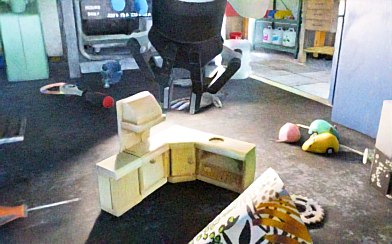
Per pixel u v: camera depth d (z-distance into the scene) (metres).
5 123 0.548
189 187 0.535
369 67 0.705
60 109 0.930
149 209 0.479
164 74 0.384
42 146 0.692
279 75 3.890
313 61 4.784
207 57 0.362
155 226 0.443
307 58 5.070
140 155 0.482
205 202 0.495
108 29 1.510
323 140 0.646
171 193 0.519
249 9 0.275
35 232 0.433
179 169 0.546
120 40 1.610
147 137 0.540
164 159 0.533
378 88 0.692
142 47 0.373
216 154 0.540
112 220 0.456
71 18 1.245
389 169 0.489
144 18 1.598
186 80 1.185
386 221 0.449
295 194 0.513
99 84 1.209
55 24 1.812
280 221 0.290
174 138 0.544
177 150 0.535
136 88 1.149
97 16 1.364
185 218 0.459
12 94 1.086
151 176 0.516
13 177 0.570
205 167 0.560
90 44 1.518
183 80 1.191
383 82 0.679
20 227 0.443
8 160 0.632
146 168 0.504
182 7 0.295
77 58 1.296
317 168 0.592
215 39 0.347
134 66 1.485
